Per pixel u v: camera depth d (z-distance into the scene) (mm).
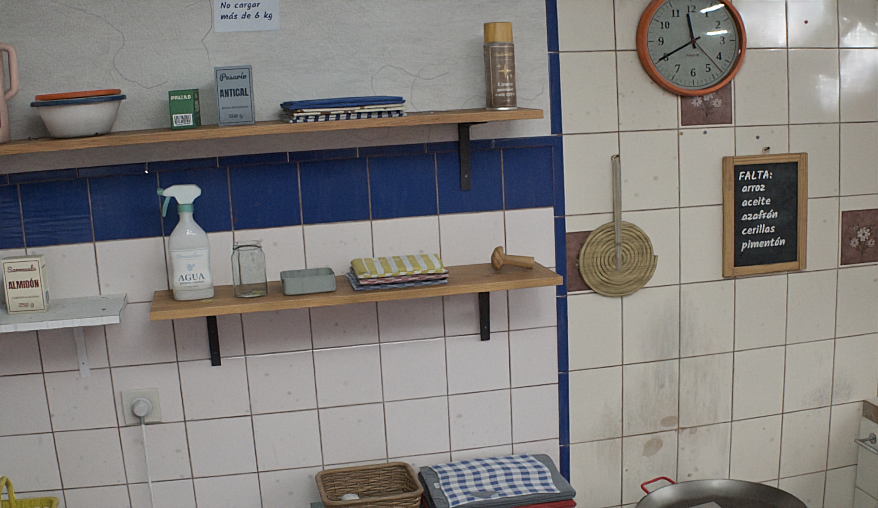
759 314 2598
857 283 2644
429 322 2422
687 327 2561
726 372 2610
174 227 2261
